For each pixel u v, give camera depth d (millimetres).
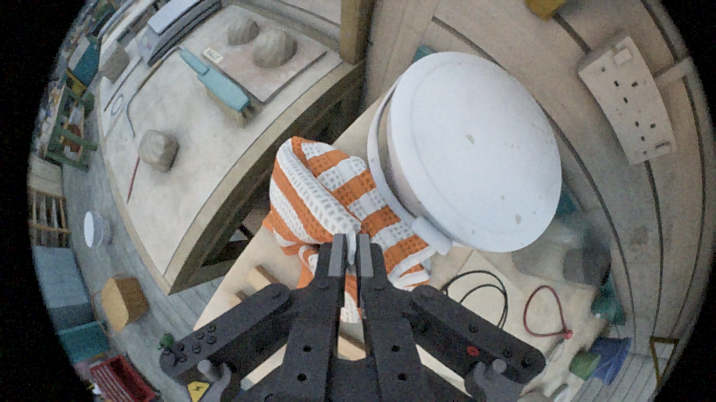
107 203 799
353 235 112
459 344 57
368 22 285
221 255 455
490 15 170
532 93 220
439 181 135
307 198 155
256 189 416
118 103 266
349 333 249
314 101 351
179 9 255
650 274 154
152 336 728
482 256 292
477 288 278
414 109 142
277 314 62
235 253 533
